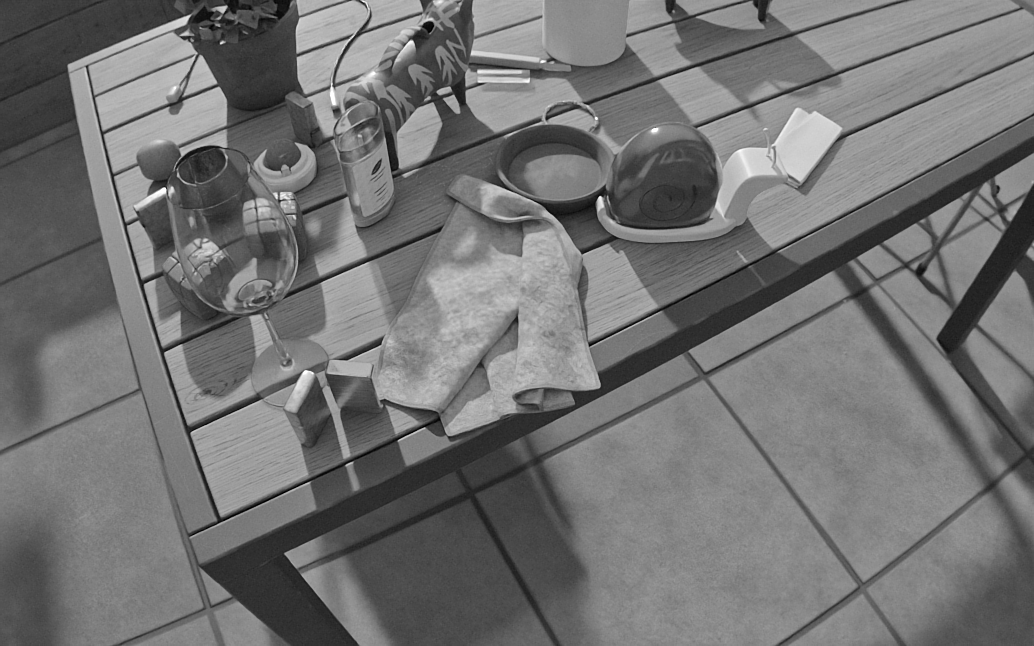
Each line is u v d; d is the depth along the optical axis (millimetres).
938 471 1314
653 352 655
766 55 898
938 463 1324
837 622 1166
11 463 1409
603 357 641
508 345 647
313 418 588
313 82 894
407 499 1350
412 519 1328
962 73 882
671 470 1357
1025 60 907
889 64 889
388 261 715
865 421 1391
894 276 1602
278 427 613
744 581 1223
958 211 1492
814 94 849
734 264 695
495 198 719
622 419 1428
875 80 867
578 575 1251
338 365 578
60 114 2055
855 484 1315
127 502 1356
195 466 594
